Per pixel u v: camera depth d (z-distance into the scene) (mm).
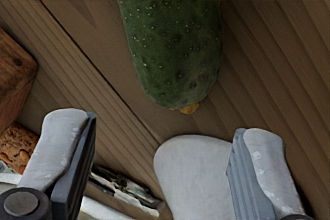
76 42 321
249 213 101
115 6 273
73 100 380
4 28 362
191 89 231
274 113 263
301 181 292
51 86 385
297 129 261
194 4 194
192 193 316
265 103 261
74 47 326
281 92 248
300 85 237
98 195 497
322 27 206
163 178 346
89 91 357
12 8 335
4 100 347
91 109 374
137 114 342
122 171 422
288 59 230
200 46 210
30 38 351
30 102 429
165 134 340
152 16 193
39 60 366
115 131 378
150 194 424
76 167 103
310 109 245
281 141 120
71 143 109
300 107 248
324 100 235
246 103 270
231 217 305
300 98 244
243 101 270
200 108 297
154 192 417
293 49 224
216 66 229
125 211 486
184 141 320
